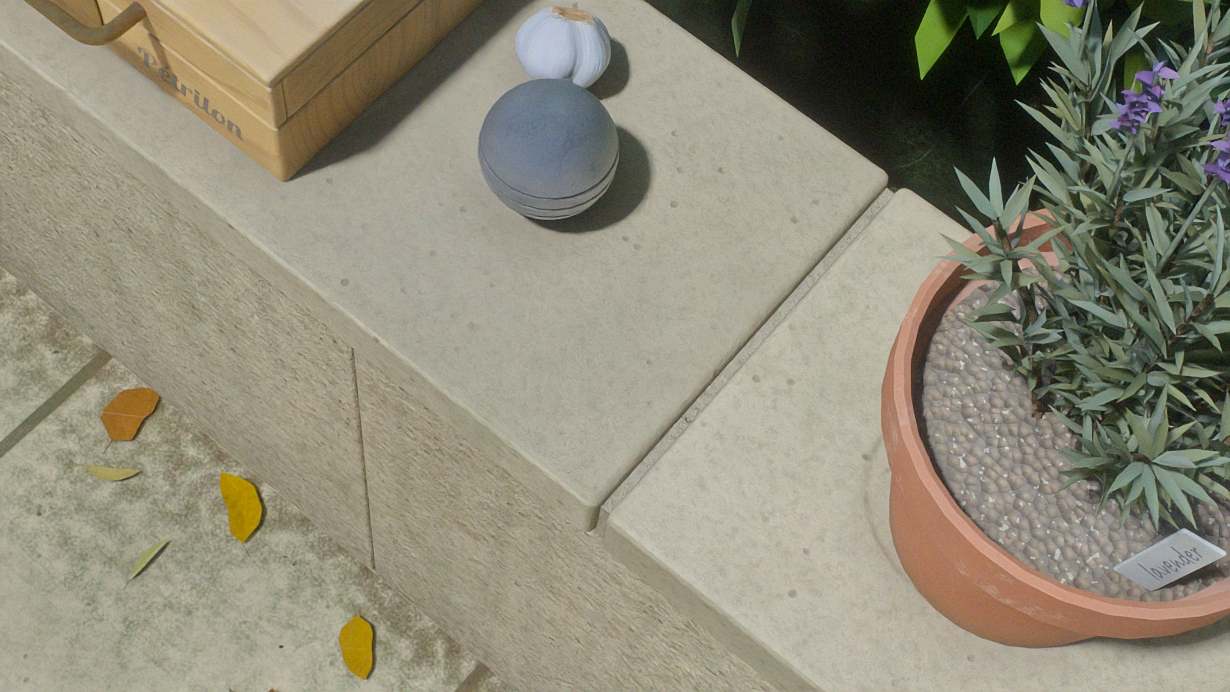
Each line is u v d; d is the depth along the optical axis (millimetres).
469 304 927
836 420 917
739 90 1001
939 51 1200
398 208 949
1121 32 673
